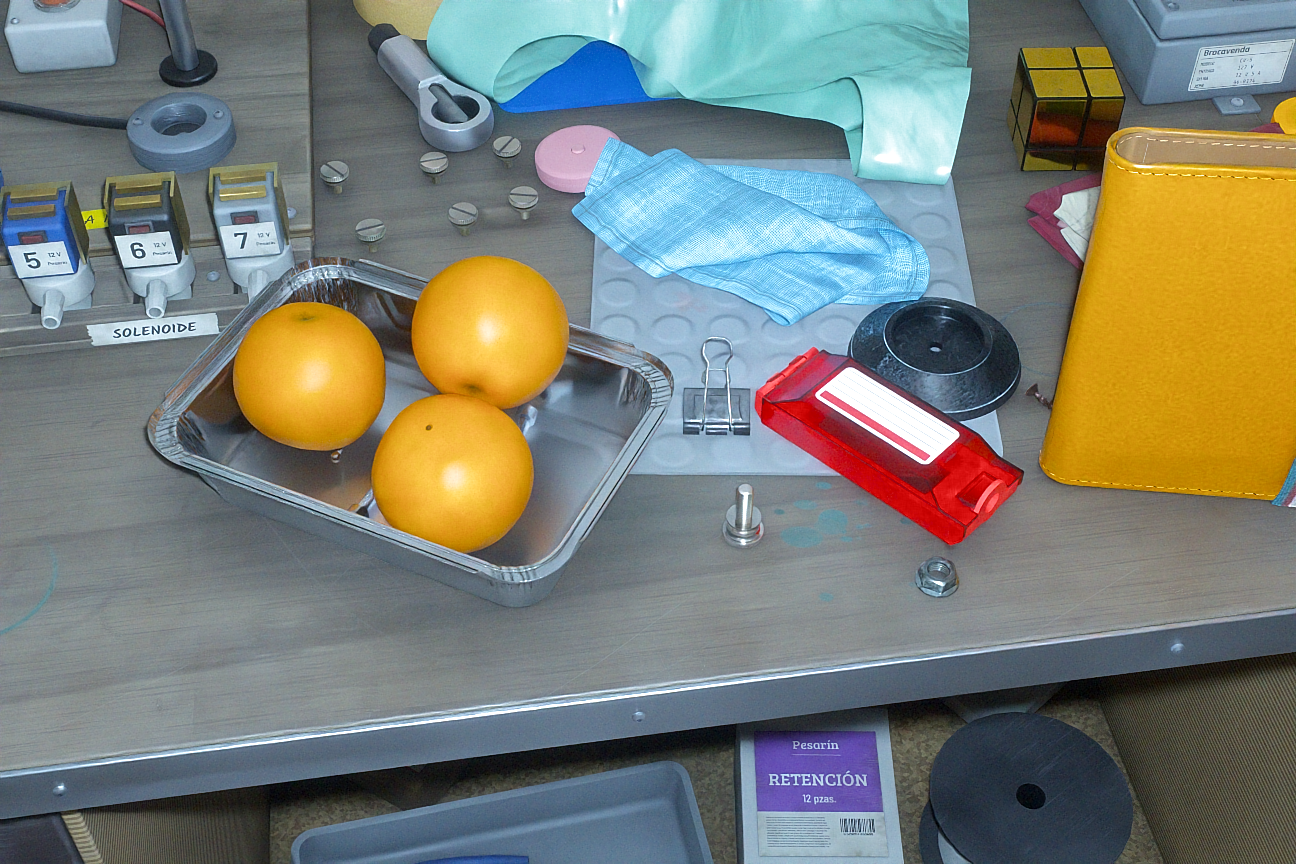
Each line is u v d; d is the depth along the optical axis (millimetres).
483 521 709
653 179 913
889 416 763
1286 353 699
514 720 696
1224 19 947
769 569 742
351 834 1267
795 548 751
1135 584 736
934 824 1306
